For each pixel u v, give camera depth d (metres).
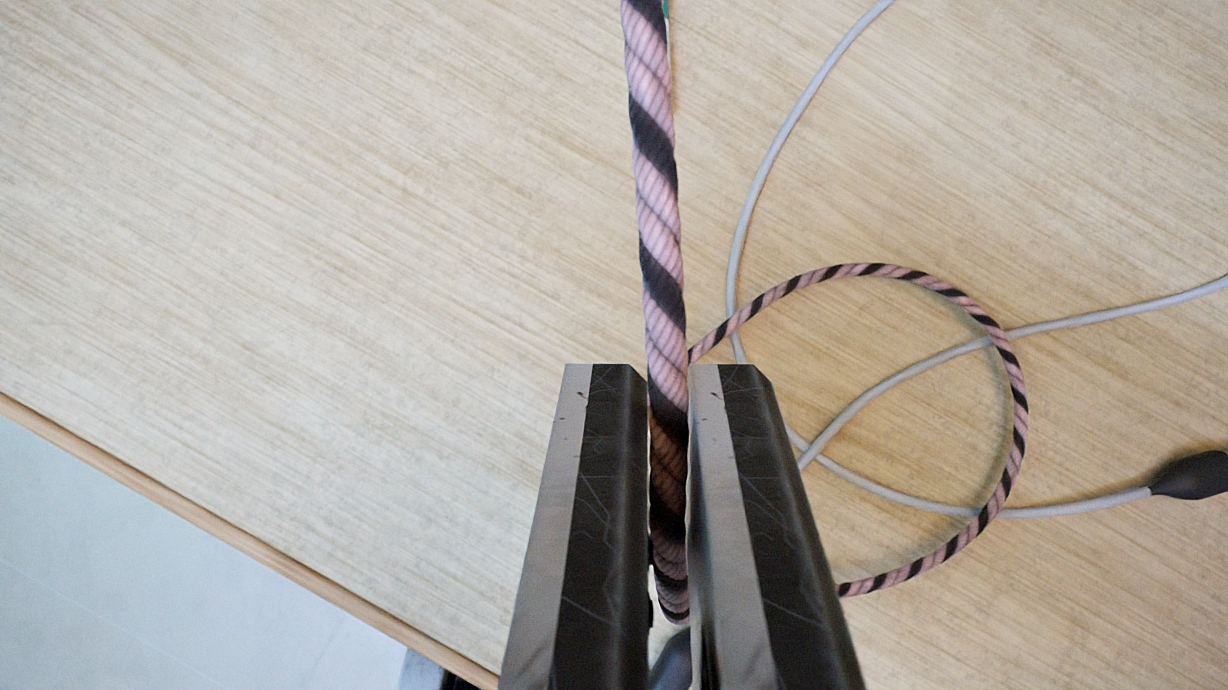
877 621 0.270
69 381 0.261
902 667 0.269
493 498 0.266
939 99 0.290
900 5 0.293
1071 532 0.277
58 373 0.261
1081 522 0.278
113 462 0.260
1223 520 0.281
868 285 0.281
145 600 1.105
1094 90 0.294
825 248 0.282
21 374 0.261
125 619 1.101
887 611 0.271
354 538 0.262
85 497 1.114
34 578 1.099
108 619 1.100
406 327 0.270
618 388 0.090
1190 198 0.292
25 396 0.260
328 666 1.112
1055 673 0.272
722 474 0.074
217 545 1.118
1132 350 0.285
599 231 0.277
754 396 0.088
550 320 0.273
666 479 0.093
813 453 0.268
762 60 0.287
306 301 0.269
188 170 0.270
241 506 0.261
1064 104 0.293
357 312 0.269
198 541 1.117
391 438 0.266
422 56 0.279
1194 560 0.279
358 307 0.270
